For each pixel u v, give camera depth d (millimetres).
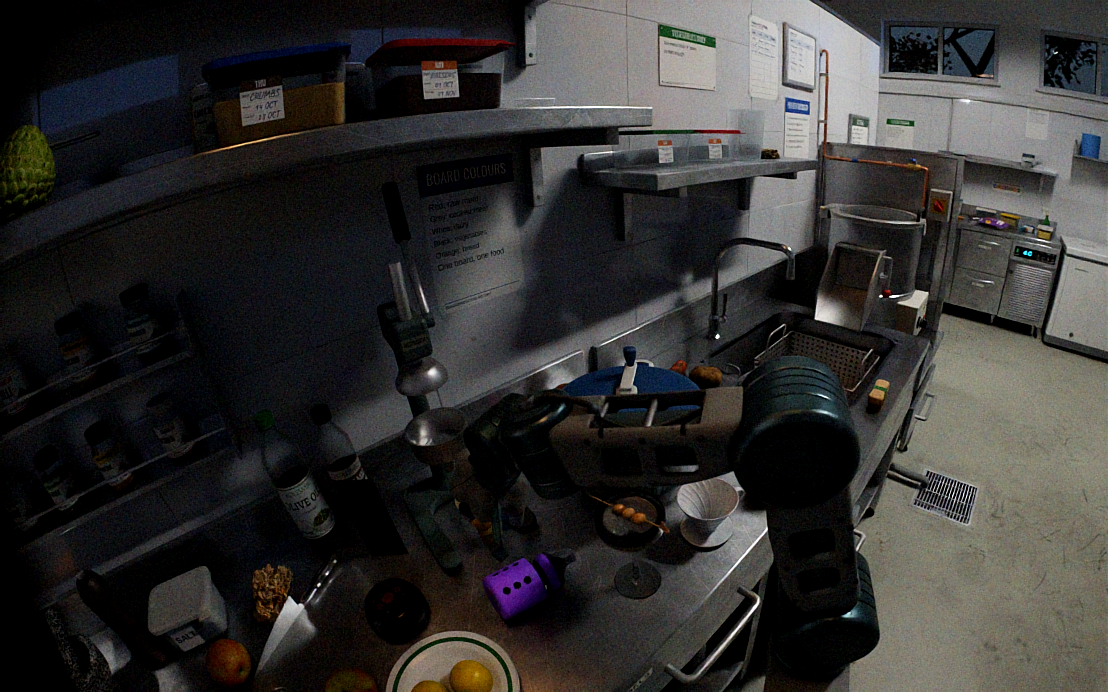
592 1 909
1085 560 1352
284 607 467
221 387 525
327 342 674
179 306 408
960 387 2720
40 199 159
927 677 1092
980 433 2260
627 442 346
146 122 342
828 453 306
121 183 217
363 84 549
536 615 576
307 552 609
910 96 3953
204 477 505
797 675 440
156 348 392
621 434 347
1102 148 2914
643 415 374
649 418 364
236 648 360
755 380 367
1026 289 3257
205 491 506
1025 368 2895
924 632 1251
